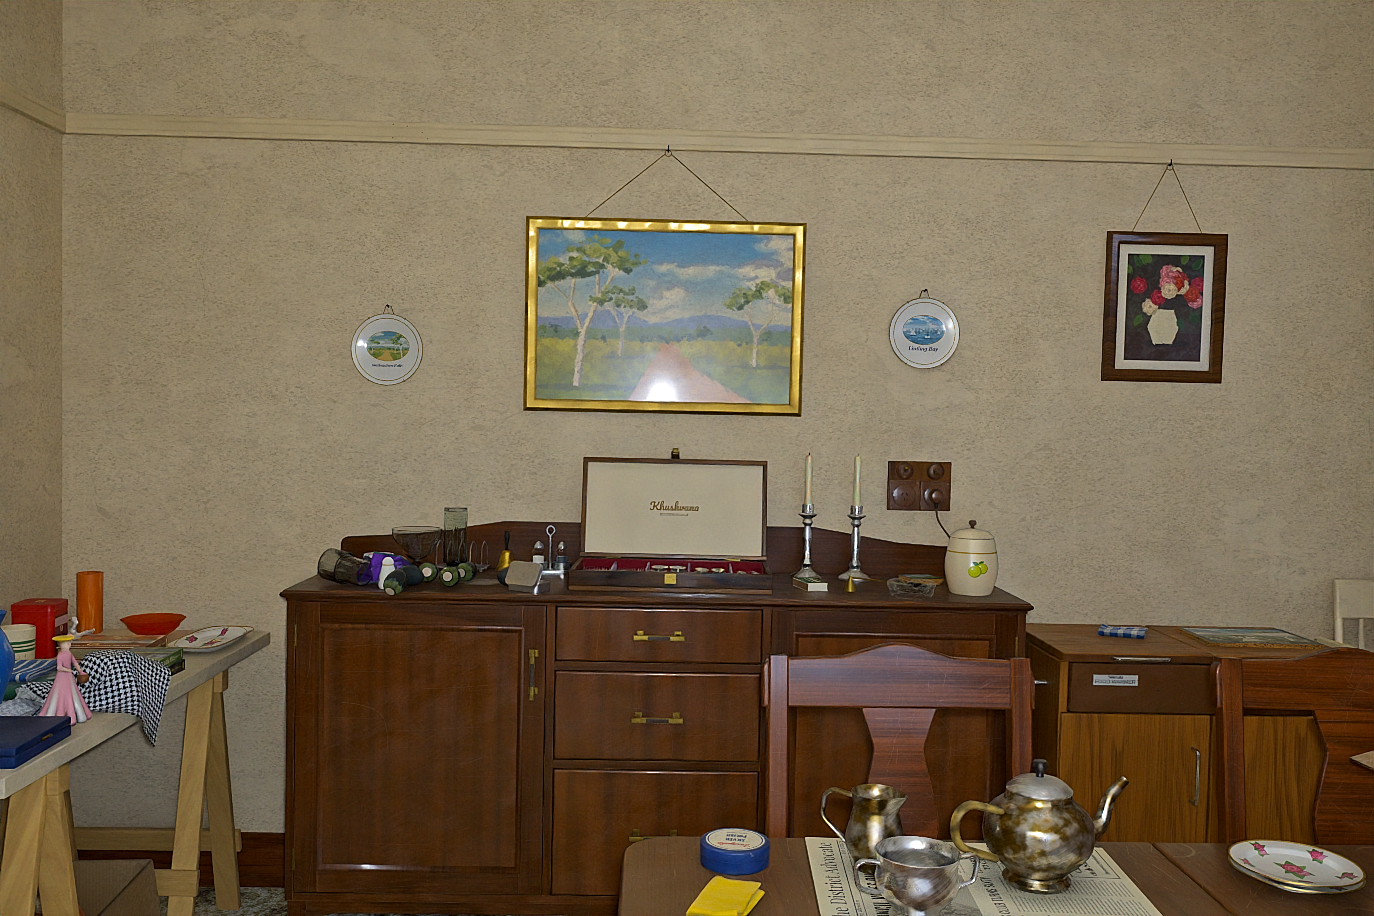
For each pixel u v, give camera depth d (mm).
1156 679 2828
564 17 3228
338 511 3266
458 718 2790
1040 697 2979
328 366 3250
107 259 3224
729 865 1499
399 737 2788
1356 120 3291
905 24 3251
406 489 3268
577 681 2786
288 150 3224
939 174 3269
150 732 2416
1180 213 3290
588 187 3248
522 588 2815
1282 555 3335
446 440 3266
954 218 3275
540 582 2861
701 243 3249
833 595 2861
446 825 2799
